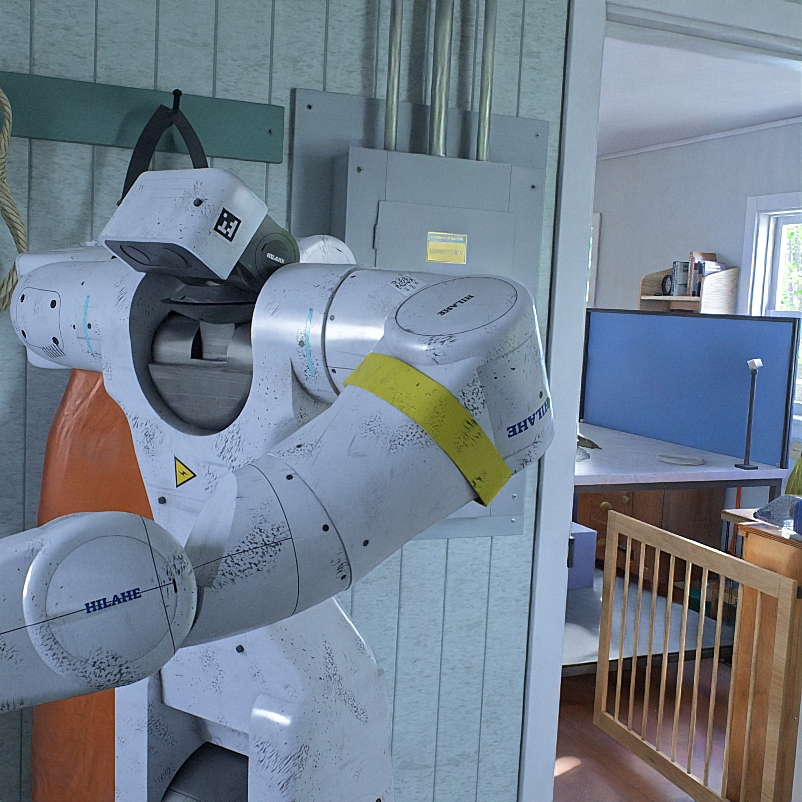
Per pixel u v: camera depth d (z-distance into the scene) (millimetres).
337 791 806
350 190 1681
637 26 2046
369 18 1780
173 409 791
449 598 1970
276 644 776
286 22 1724
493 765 2051
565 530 2036
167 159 1673
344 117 1768
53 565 493
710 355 4192
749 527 2982
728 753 2854
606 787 3104
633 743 3269
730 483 3714
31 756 1624
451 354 586
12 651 484
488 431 603
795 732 2633
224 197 703
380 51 1793
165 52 1653
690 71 3908
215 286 761
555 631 2054
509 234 1801
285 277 725
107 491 1580
